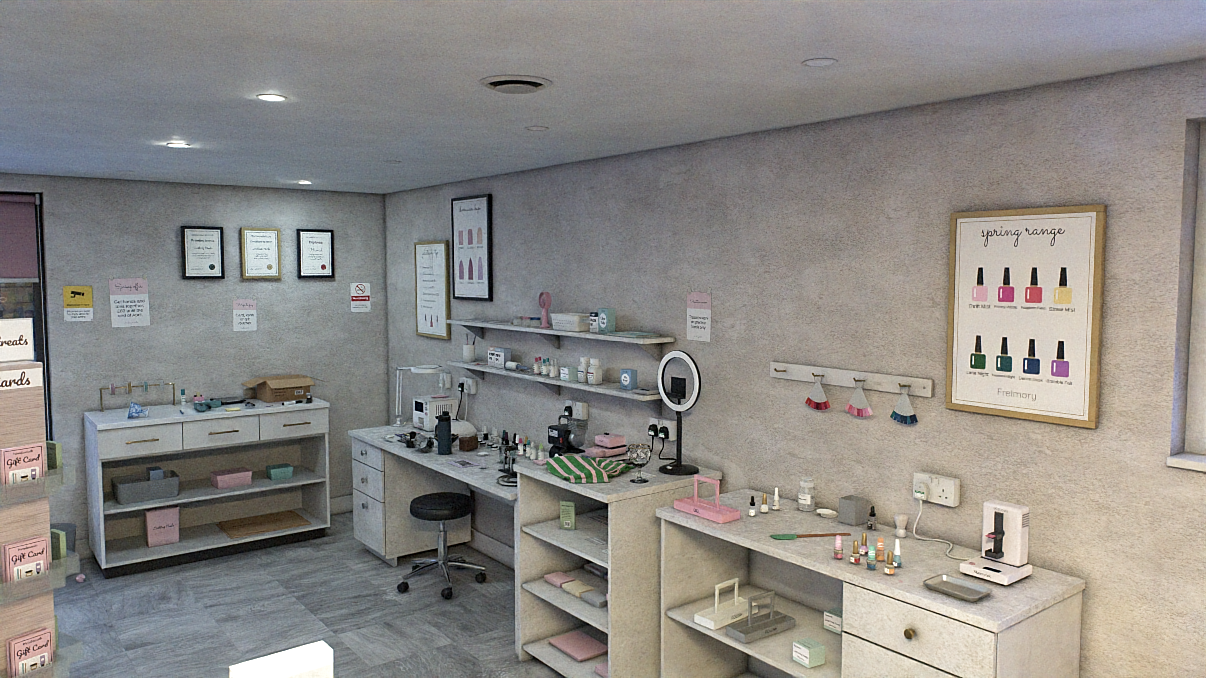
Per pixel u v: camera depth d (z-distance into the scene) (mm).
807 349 3283
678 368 3862
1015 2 1758
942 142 2809
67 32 1980
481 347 5257
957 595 2353
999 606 2297
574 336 4158
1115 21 1894
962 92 2660
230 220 5641
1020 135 2607
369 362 6280
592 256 4330
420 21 1892
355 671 3771
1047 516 2593
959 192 2770
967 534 2800
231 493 5245
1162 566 2353
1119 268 2406
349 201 6121
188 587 4764
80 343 5163
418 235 5872
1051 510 2583
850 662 2559
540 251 4699
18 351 2411
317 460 5707
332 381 6120
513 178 4884
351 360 6197
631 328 4111
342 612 4417
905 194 2924
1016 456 2660
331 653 963
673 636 3288
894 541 2843
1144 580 2390
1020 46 2108
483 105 2870
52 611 2437
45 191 5012
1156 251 2331
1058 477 2563
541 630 3916
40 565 2353
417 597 4618
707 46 2107
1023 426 2639
